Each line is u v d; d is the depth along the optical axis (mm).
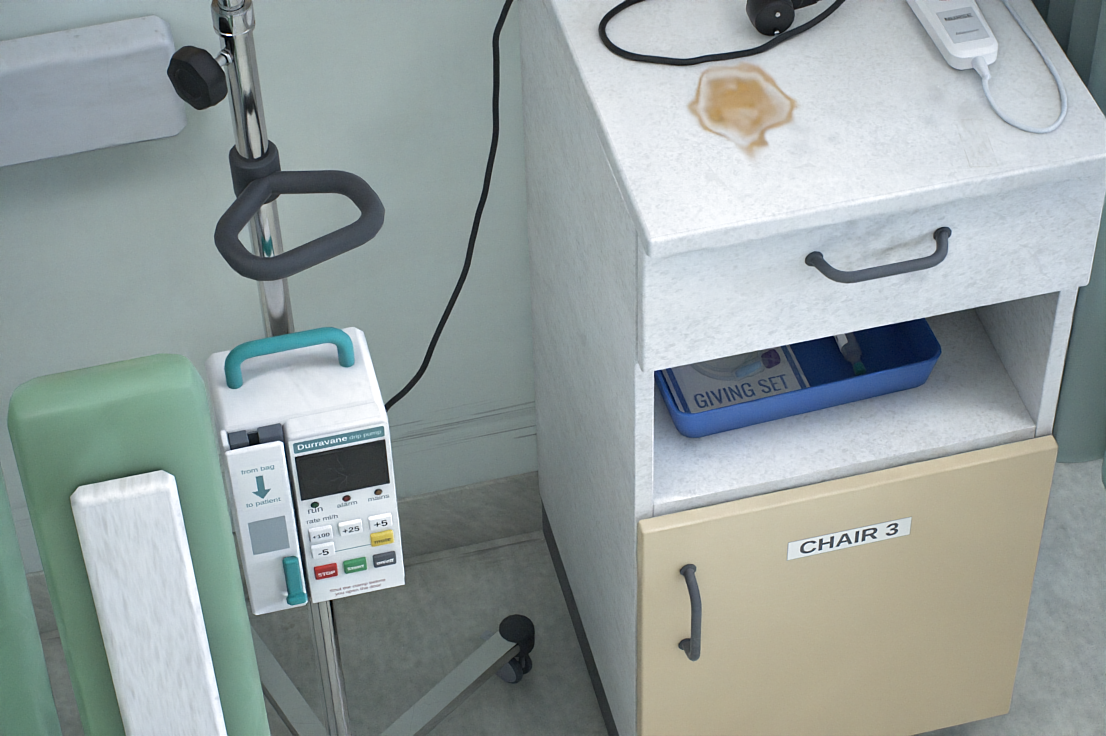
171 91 2192
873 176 1940
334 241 1805
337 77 2288
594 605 2522
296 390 1924
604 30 2069
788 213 1914
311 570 2005
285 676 2560
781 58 2046
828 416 2255
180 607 1393
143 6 2178
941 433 2237
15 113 2164
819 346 2314
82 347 2449
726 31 2073
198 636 1410
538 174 2345
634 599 2278
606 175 2008
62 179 2293
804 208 1916
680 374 2291
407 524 2751
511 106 2365
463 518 2768
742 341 2031
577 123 2092
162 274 2407
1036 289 2076
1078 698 2634
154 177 2319
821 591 2303
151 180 2320
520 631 2598
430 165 2393
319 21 2238
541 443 2674
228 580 1420
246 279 2439
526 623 2605
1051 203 2005
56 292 2390
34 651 1589
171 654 1411
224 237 1809
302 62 2266
